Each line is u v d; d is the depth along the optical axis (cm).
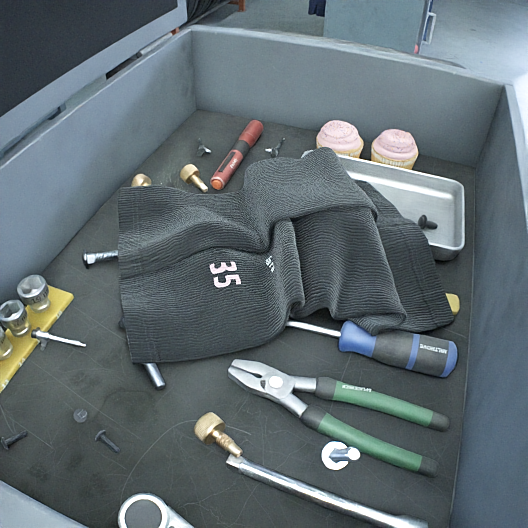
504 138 47.9
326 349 41.2
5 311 39.4
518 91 275.7
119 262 46.1
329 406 37.3
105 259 47.2
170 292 44.2
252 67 64.2
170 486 32.4
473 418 34.1
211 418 34.1
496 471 25.9
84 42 45.1
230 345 40.1
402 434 35.6
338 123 58.5
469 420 35.0
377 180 56.9
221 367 39.7
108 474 32.8
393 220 48.6
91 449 34.1
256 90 66.6
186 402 37.3
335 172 50.5
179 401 37.4
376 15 160.3
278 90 65.4
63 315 43.1
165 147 63.9
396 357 38.2
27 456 33.3
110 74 52.6
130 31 52.0
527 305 29.3
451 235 50.2
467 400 37.3
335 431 34.4
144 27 54.6
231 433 35.5
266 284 44.0
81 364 39.4
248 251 48.5
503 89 53.3
